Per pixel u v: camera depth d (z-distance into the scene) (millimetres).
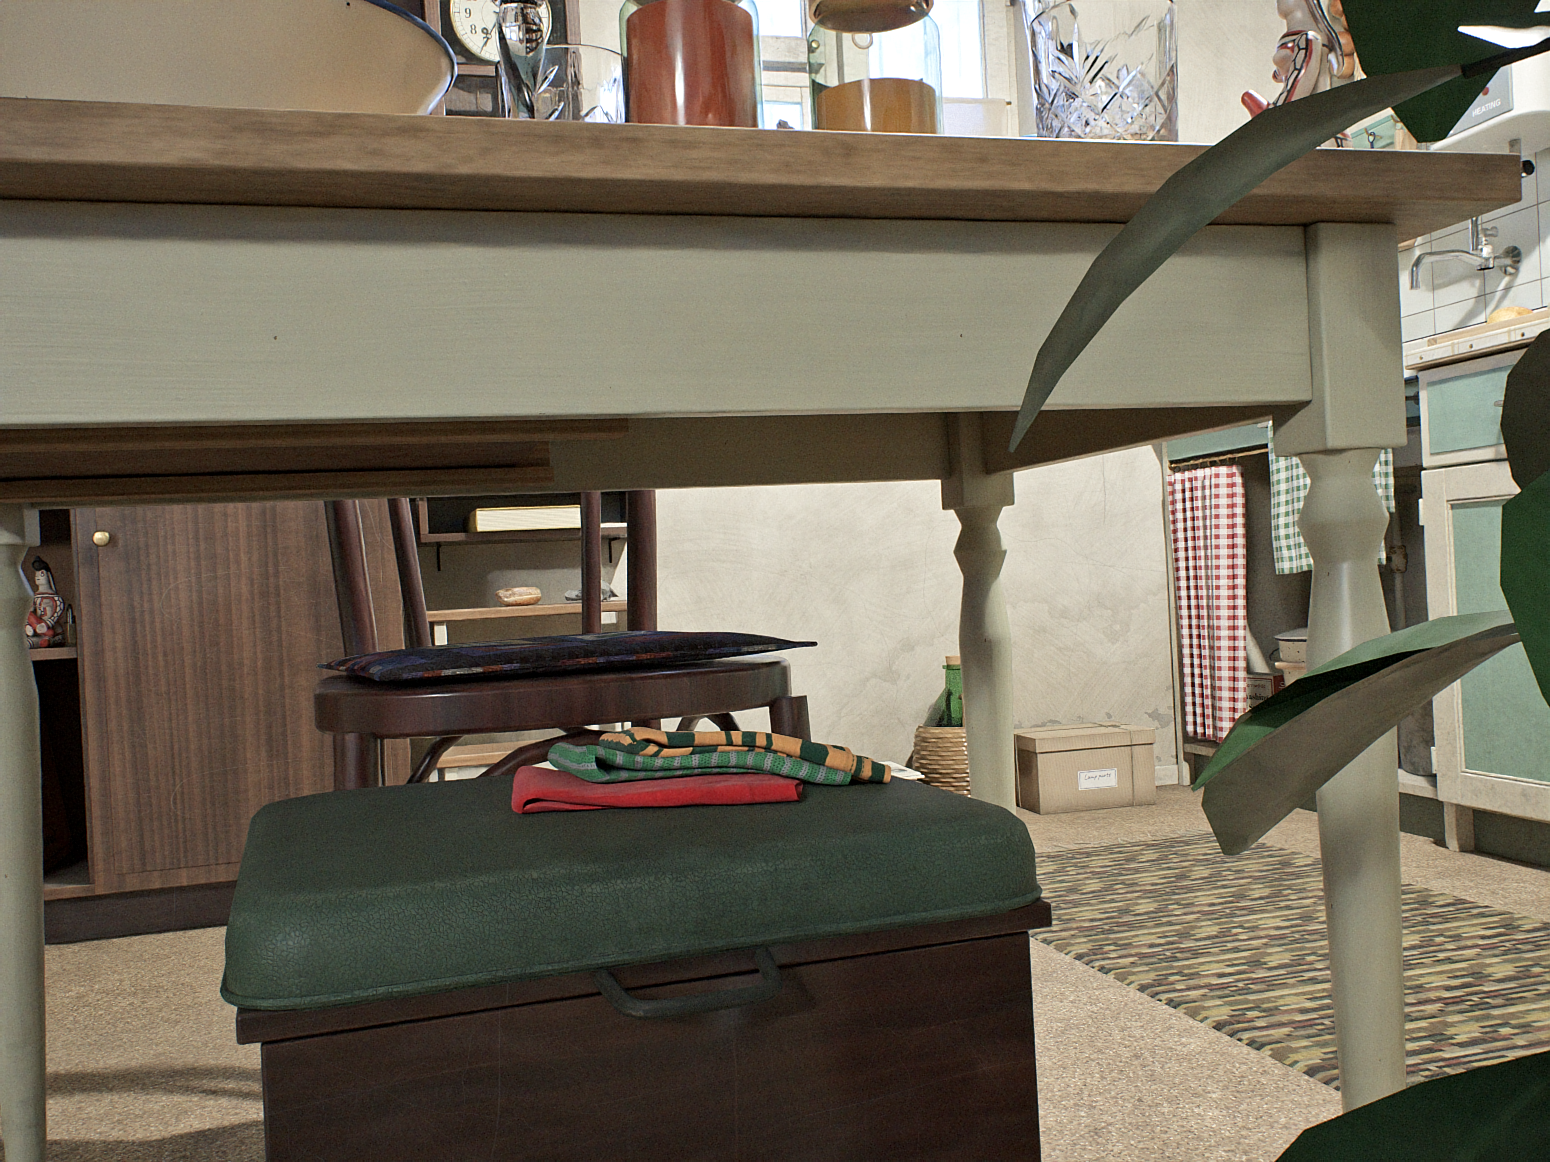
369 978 557
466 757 2468
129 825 2285
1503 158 823
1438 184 811
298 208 699
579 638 1296
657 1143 605
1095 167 753
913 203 756
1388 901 860
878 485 3155
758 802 687
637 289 744
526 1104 587
